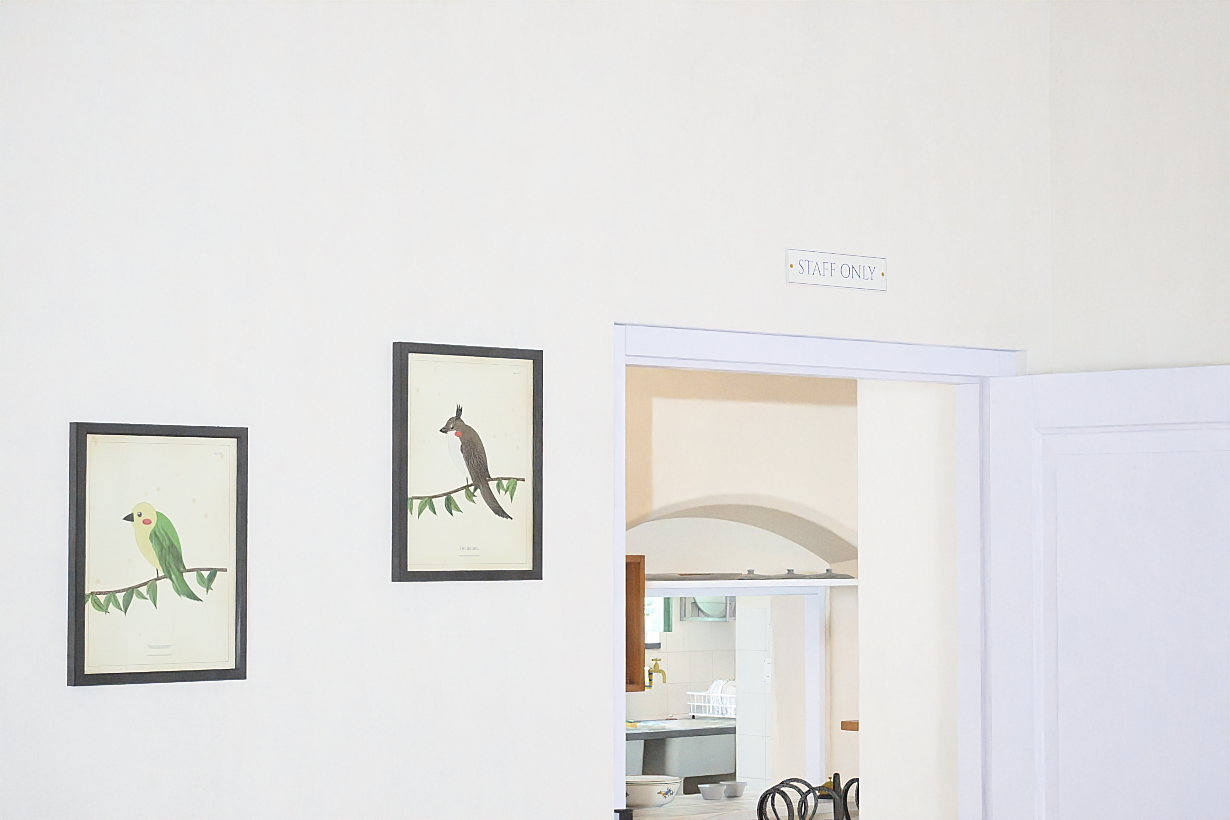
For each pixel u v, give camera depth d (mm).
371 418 4302
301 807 4190
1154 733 5025
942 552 5500
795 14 4958
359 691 4269
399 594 4327
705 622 13742
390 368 4330
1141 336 5243
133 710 4001
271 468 4175
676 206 4748
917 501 5553
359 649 4272
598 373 4617
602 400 4621
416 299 4368
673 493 8078
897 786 5570
